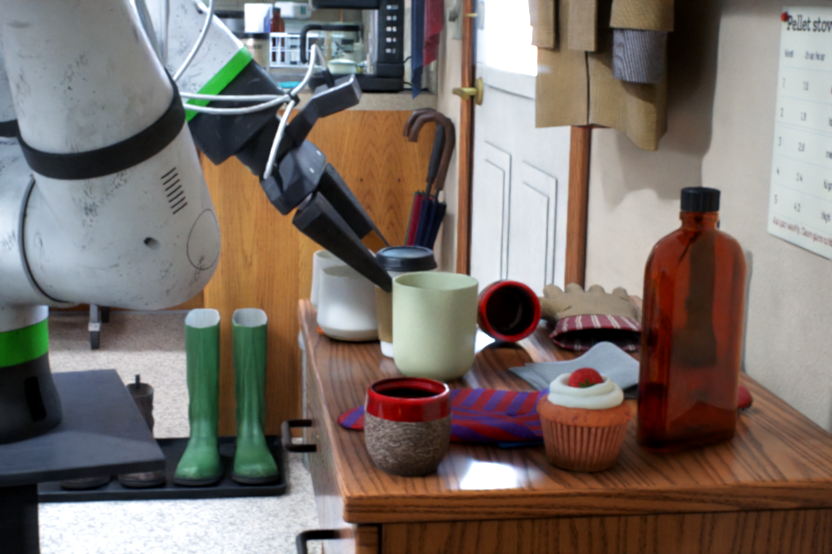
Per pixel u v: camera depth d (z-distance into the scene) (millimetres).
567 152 2133
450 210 3252
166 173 1002
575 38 1565
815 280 1219
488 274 2751
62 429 1171
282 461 3298
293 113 3395
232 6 5304
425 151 3460
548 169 2262
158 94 985
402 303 1262
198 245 1051
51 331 4671
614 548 1020
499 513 998
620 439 1040
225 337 3486
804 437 1131
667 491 1013
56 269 1052
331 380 1277
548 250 2246
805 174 1231
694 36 1533
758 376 1354
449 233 3270
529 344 1430
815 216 1211
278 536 2901
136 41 964
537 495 999
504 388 1261
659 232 1665
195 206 1039
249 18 4868
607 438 1029
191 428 3280
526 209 2392
